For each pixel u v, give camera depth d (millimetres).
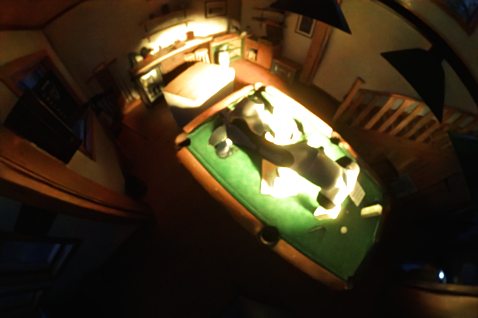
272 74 3008
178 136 1118
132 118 2189
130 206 1030
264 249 1415
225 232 1492
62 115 390
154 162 1819
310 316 839
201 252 1338
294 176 1057
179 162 1857
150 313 670
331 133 1253
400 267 926
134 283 885
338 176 362
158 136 2029
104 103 1607
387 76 1363
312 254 779
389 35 832
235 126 458
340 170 372
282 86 2797
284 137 1156
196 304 937
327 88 2656
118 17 770
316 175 387
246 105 510
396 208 1609
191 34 2000
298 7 238
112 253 945
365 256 684
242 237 1477
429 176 850
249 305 740
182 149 1058
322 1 203
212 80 1535
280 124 1296
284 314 676
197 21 1981
